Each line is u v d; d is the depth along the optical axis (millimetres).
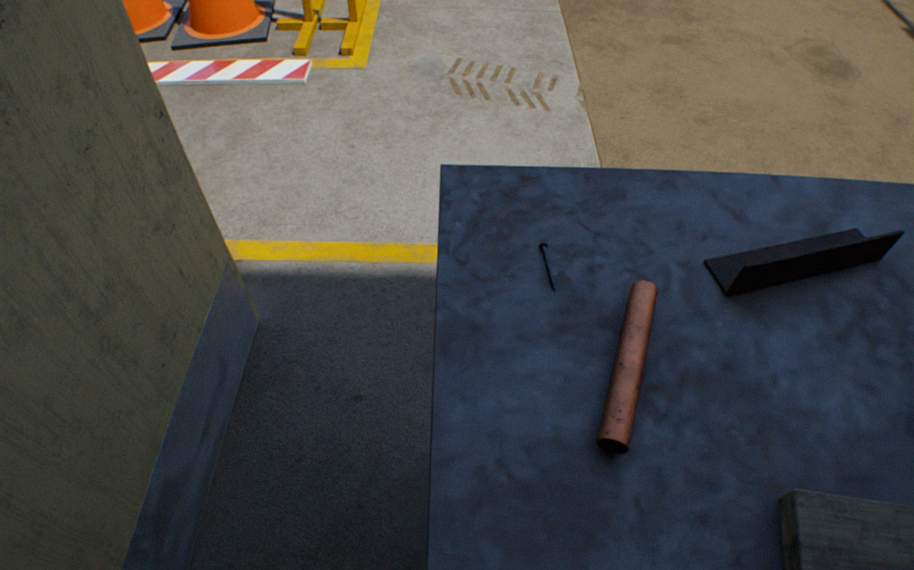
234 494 934
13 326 477
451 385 394
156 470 745
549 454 364
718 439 373
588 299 445
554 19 2012
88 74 561
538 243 481
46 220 516
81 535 575
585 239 486
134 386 690
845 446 369
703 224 501
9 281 470
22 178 478
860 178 1507
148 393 725
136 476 695
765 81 1805
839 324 435
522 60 1822
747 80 1802
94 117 580
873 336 428
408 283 1229
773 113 1686
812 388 398
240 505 923
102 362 620
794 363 411
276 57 1806
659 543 330
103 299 619
